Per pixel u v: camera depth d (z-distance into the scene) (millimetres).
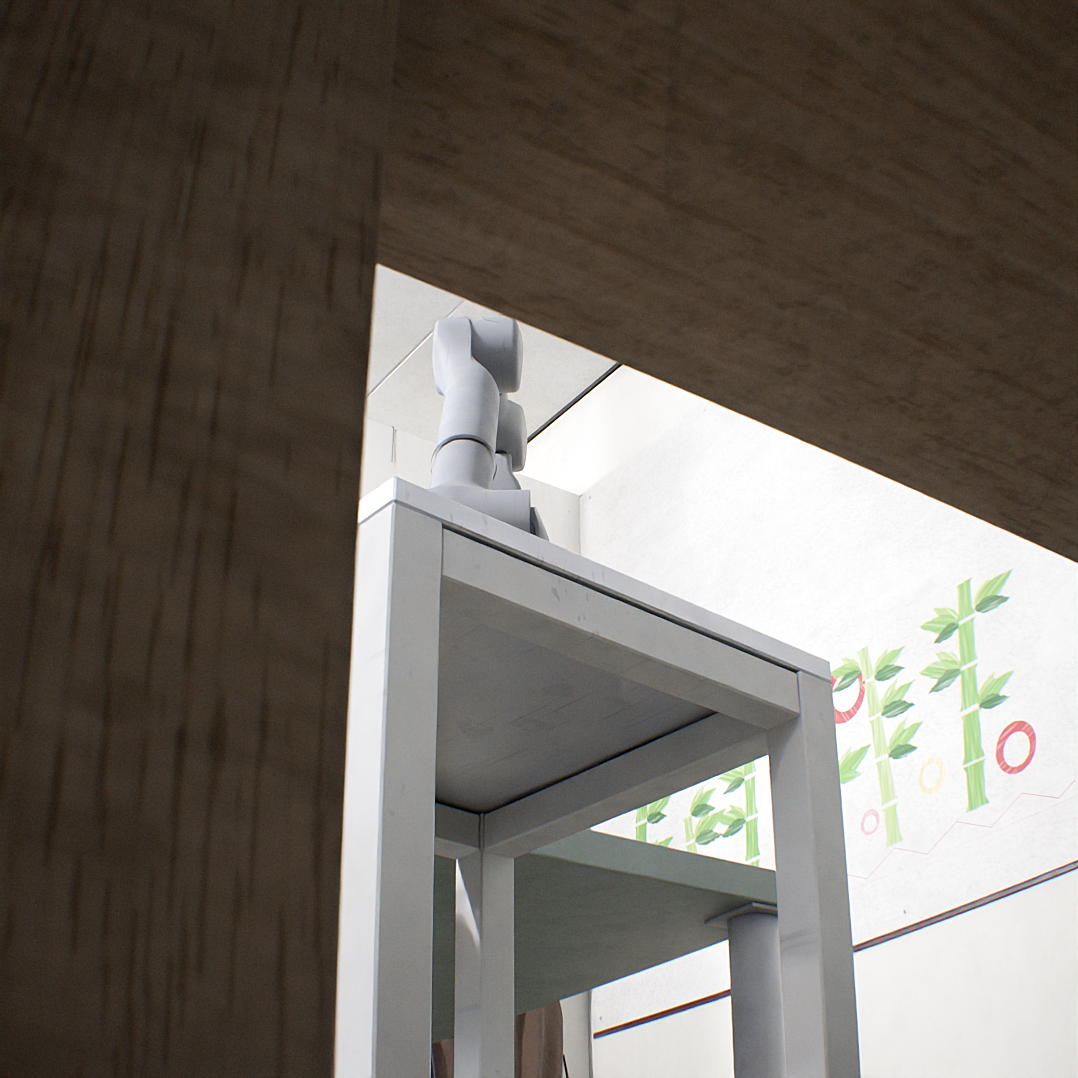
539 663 979
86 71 149
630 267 261
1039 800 2244
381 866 719
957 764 2408
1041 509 328
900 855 2454
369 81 172
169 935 117
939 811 2411
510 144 236
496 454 1578
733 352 281
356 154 166
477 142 235
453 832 1176
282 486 142
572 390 3702
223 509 137
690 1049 2746
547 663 979
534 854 1342
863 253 257
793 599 2866
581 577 888
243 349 146
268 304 150
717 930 1550
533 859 1353
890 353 281
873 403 295
